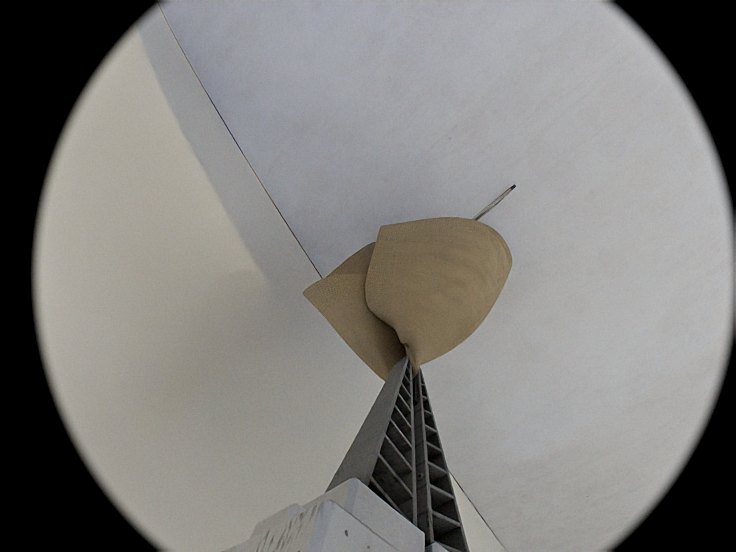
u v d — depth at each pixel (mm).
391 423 105
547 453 429
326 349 371
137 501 151
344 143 364
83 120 215
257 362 279
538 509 469
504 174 331
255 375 271
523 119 309
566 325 365
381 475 86
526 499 468
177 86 341
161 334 215
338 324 183
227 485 204
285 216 415
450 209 358
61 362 149
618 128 287
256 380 270
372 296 195
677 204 291
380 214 381
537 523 481
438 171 348
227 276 294
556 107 297
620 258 325
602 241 325
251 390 260
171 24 366
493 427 438
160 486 167
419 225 268
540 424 417
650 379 356
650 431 377
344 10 316
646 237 311
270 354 297
